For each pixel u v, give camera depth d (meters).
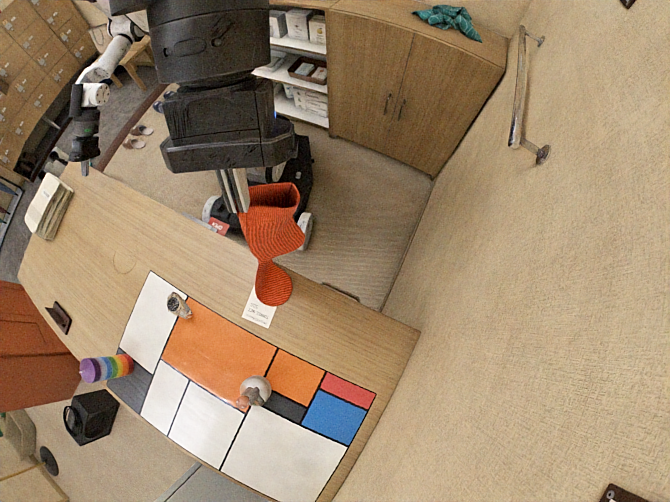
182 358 0.569
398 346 0.580
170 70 0.124
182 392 0.552
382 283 1.415
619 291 0.136
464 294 0.455
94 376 0.418
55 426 1.162
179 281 0.609
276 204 0.336
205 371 0.564
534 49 0.455
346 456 0.527
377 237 1.467
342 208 1.501
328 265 1.434
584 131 0.228
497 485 0.160
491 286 0.367
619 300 0.134
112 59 0.464
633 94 0.133
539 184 0.323
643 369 0.090
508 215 0.398
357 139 1.477
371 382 0.564
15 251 1.458
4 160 1.098
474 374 0.302
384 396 0.557
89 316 0.586
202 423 0.537
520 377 0.217
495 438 0.202
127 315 0.589
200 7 0.096
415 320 0.687
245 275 0.613
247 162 0.198
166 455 1.192
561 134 0.286
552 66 0.343
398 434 0.418
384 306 1.318
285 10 1.034
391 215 1.494
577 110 0.249
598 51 0.189
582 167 0.225
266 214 0.289
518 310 0.274
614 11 0.133
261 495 0.500
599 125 0.197
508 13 0.630
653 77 0.099
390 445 0.420
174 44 0.110
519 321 0.262
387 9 0.743
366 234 1.470
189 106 0.156
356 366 0.572
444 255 0.693
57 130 1.644
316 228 1.477
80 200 0.664
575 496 0.087
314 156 1.573
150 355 0.568
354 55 0.918
